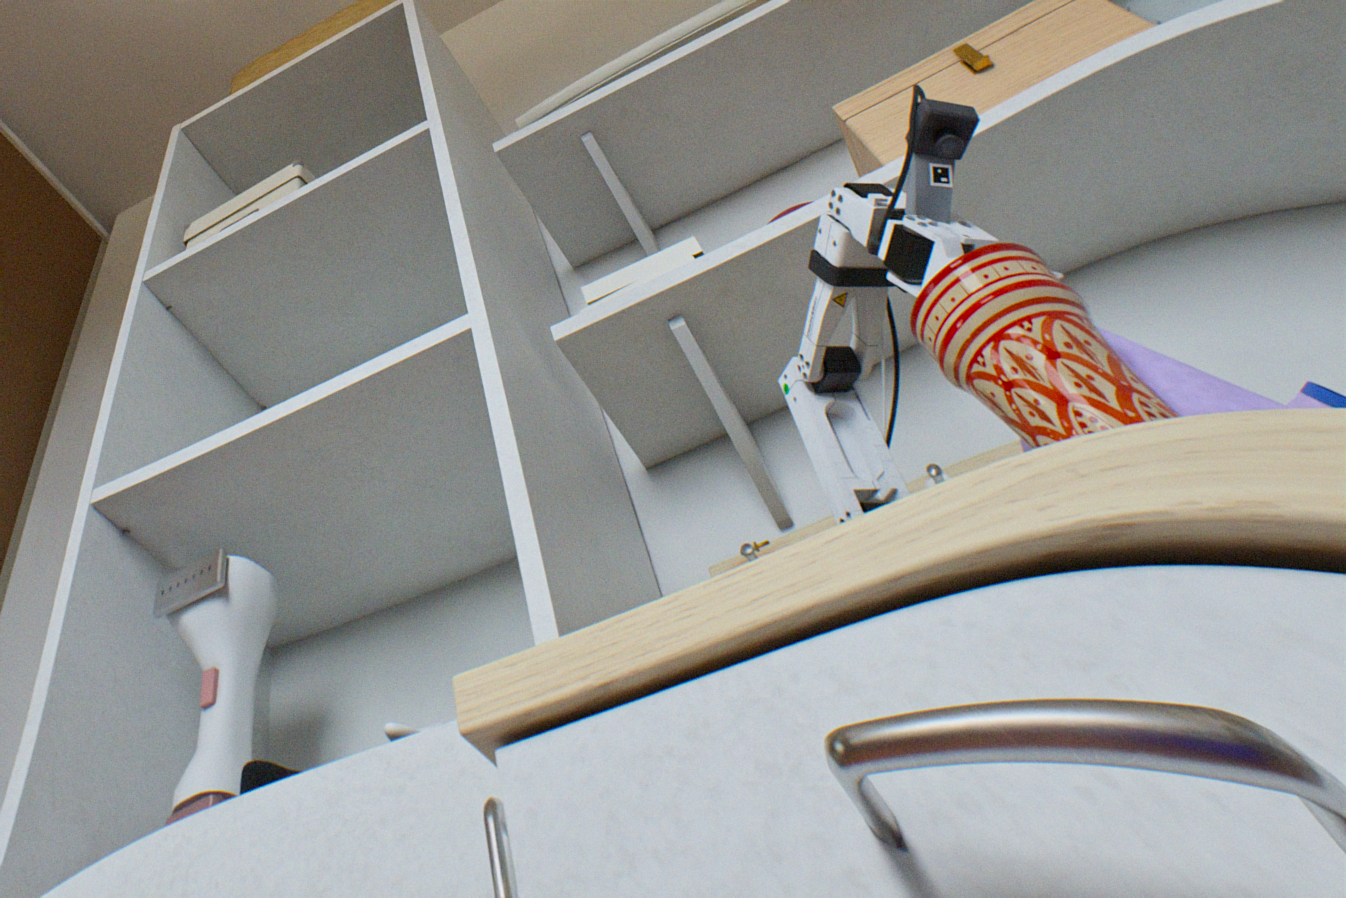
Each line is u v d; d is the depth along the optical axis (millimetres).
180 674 932
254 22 2124
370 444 928
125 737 826
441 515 981
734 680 367
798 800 334
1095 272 926
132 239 2199
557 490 769
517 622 956
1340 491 333
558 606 621
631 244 1330
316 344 1326
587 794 365
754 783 342
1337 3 803
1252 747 289
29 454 1710
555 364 1022
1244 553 339
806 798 334
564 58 1794
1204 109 851
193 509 966
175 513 968
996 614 343
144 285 1266
